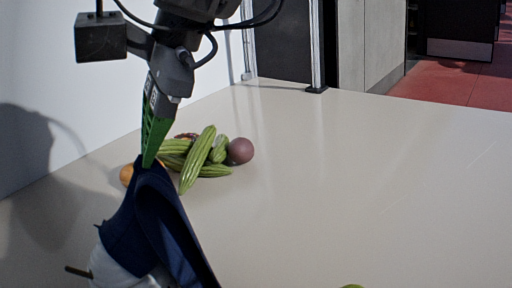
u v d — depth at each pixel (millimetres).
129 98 832
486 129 896
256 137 856
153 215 307
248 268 454
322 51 2208
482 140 839
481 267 456
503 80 3481
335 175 705
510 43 5154
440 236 528
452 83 3404
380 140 851
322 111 1017
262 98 1109
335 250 502
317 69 1154
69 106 658
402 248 506
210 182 659
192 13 283
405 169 726
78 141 683
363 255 492
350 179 692
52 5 590
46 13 578
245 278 434
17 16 507
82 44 222
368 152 796
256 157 764
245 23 338
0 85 479
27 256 357
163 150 615
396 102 1083
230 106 1041
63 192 548
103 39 234
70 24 643
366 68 2696
